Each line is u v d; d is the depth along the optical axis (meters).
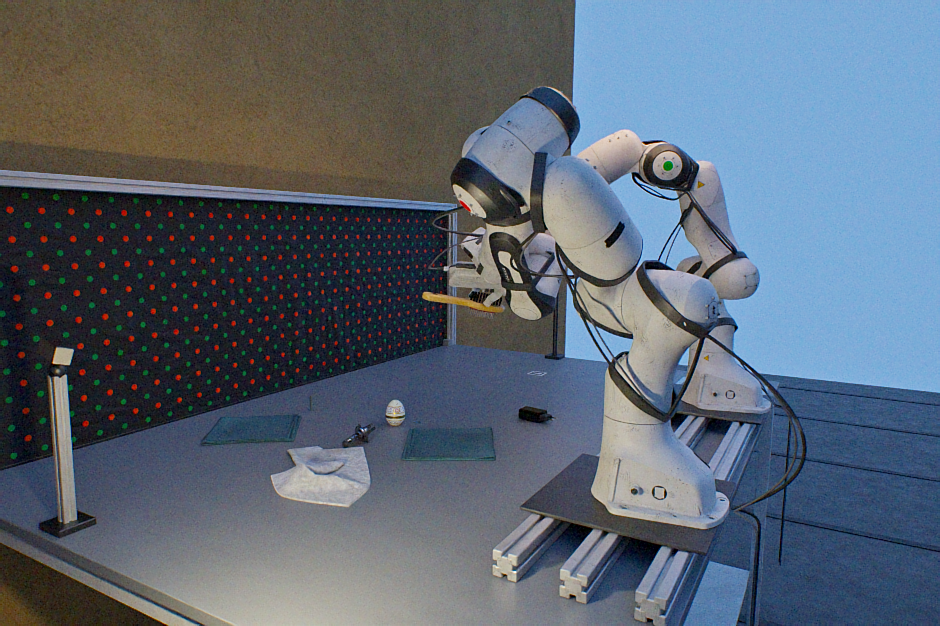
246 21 1.907
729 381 1.630
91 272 1.419
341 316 2.149
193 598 0.857
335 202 2.041
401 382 2.068
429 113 2.798
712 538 0.946
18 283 1.294
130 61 1.604
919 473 3.804
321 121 2.215
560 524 1.050
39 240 1.322
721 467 1.246
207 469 1.311
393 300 2.395
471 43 3.071
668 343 0.986
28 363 1.321
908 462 3.985
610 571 0.938
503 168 0.893
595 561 0.887
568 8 4.115
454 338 2.747
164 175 1.708
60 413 1.021
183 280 1.620
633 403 1.025
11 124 1.383
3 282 1.271
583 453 1.298
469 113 3.102
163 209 1.558
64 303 1.374
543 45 3.812
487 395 1.920
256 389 1.853
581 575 0.853
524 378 2.144
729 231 1.606
